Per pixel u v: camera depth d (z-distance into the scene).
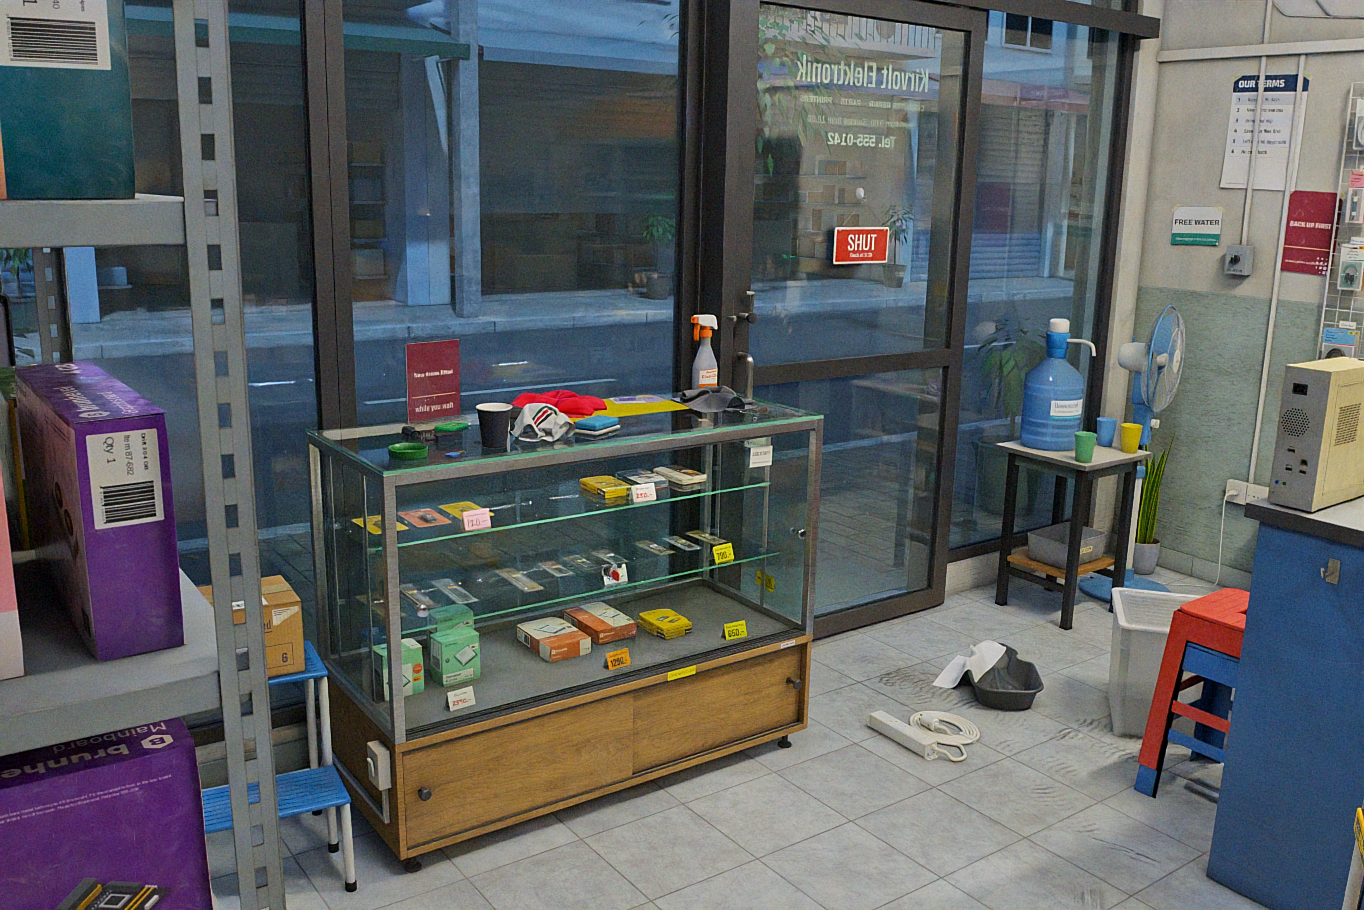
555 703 2.740
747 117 3.421
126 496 0.875
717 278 3.490
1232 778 2.583
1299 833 2.465
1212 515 4.685
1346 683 2.348
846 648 3.981
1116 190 4.671
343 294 2.925
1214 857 2.641
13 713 0.800
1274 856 2.518
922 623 4.222
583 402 2.972
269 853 0.930
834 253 3.720
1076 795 3.032
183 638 0.925
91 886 0.905
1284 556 2.429
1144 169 4.713
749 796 3.004
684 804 2.959
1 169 0.781
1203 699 3.165
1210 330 4.599
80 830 0.891
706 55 3.386
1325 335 4.142
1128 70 4.568
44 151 0.793
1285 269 4.316
